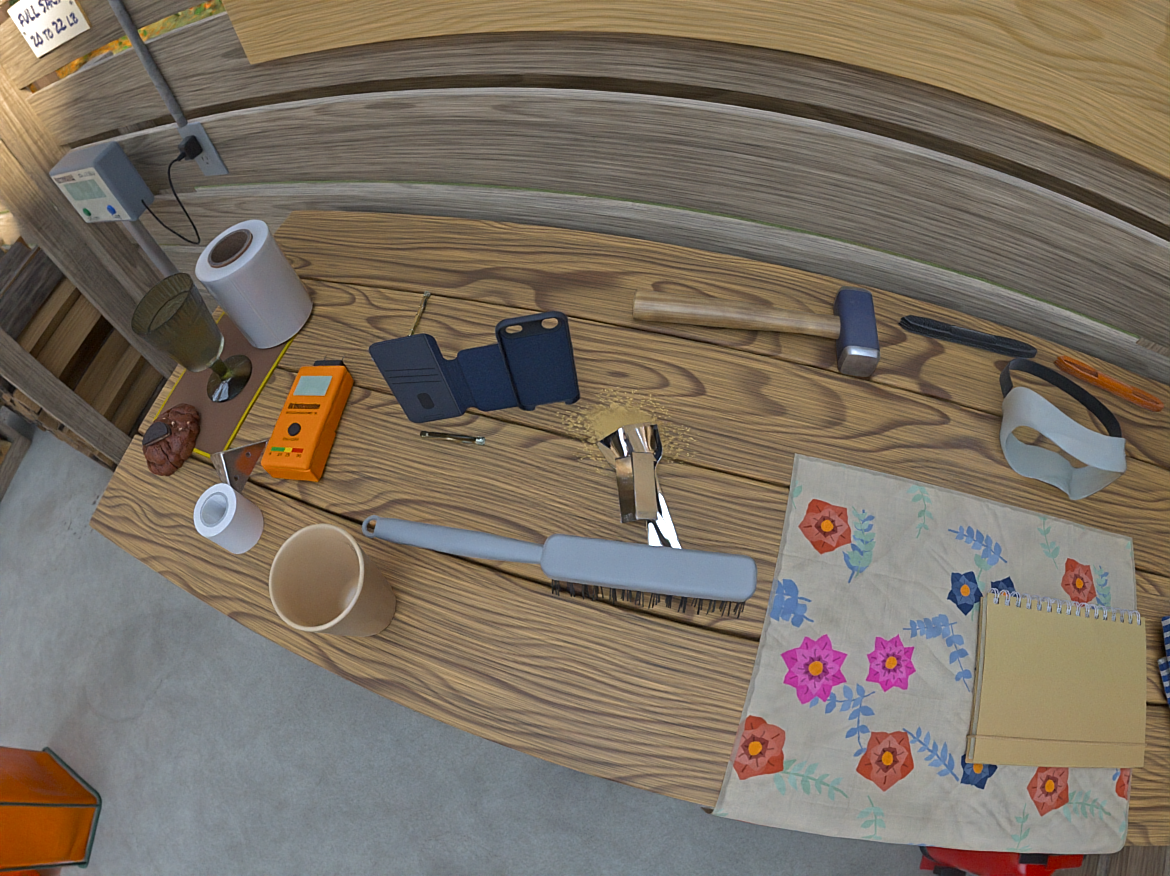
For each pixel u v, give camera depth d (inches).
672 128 21.39
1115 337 20.83
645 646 17.18
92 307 44.95
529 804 42.75
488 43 19.82
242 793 43.50
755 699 15.95
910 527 18.00
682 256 25.27
